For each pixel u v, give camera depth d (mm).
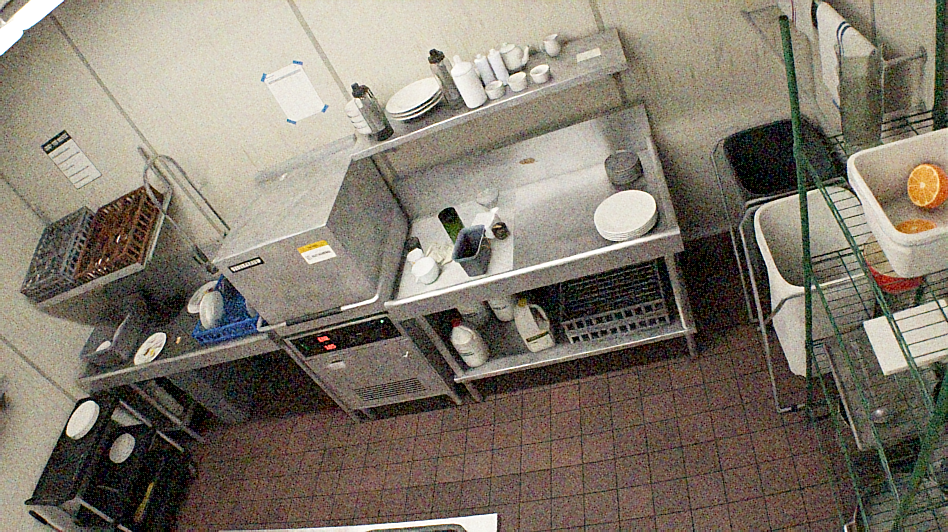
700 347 2973
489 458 3023
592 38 2498
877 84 1609
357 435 3494
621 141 2840
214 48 2671
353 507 3127
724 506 2357
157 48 2673
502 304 3204
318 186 2731
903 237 1007
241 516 3378
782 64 1942
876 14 1649
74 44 2650
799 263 2537
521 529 2669
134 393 3946
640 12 2447
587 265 2447
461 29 2563
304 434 3673
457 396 3307
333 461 3420
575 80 2314
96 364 3635
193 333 3193
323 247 2535
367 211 2819
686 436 2665
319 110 2886
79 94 2858
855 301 2052
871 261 1666
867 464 2041
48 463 3100
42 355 3310
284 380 4132
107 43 2651
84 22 2569
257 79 2781
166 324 3608
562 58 2468
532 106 2805
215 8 2530
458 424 3260
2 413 2933
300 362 3172
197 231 3503
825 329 2180
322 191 2675
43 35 2611
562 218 2750
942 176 1110
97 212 3289
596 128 2802
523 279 2526
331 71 2735
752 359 2795
